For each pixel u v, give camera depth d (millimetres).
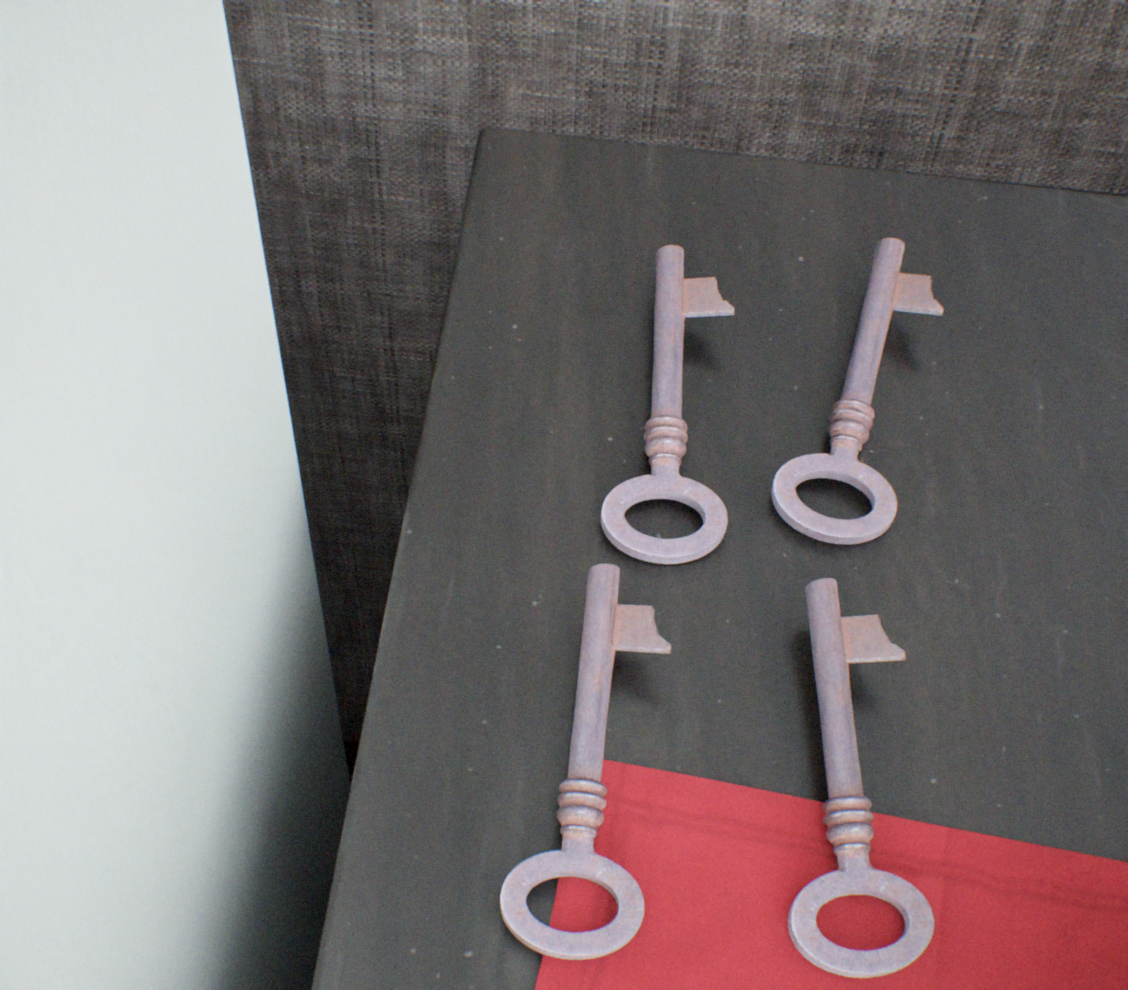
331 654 917
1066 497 408
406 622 385
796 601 391
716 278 441
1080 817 365
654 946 346
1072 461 414
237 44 567
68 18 232
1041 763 371
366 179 612
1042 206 458
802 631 387
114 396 271
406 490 778
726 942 347
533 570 394
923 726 375
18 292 225
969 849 359
